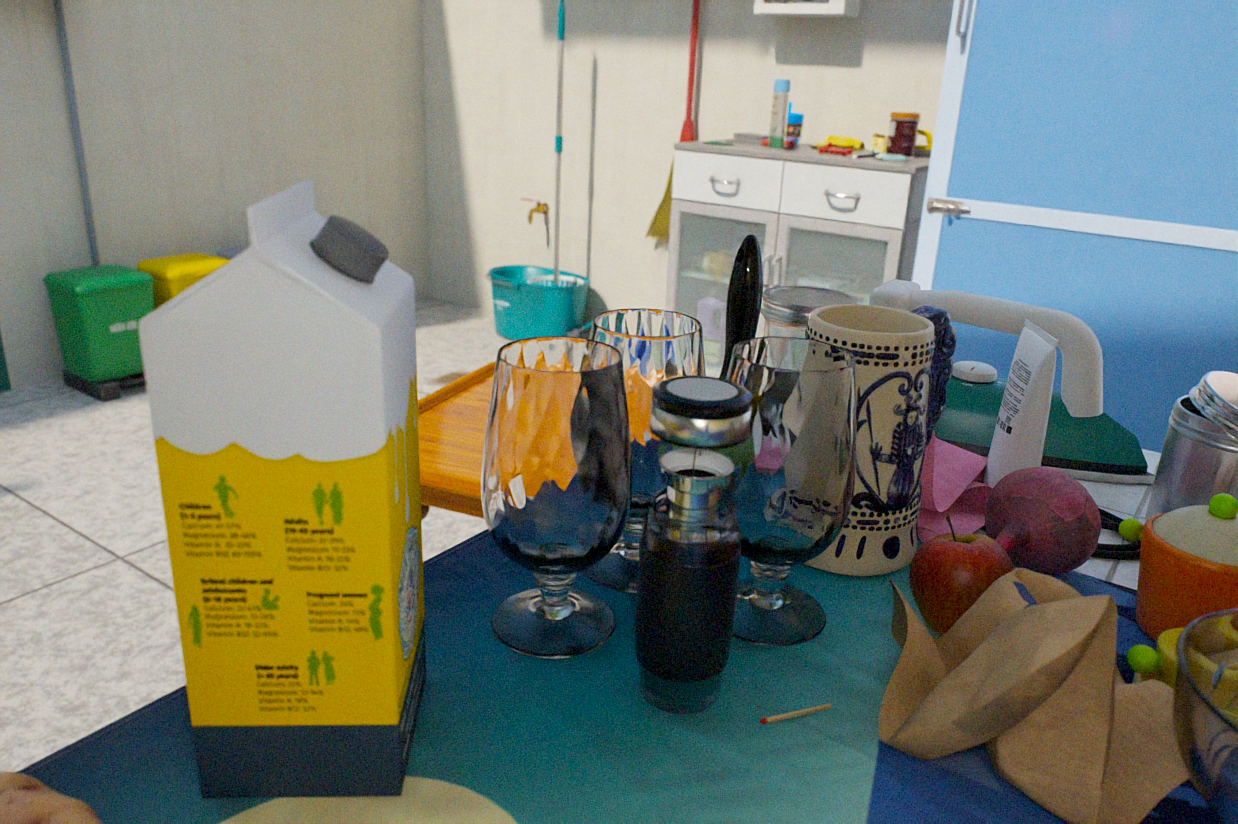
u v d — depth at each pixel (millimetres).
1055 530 614
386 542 384
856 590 618
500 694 501
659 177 3688
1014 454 711
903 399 604
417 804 425
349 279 377
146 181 3359
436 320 4219
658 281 3815
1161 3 2135
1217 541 537
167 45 3309
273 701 406
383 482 375
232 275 348
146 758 445
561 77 3620
